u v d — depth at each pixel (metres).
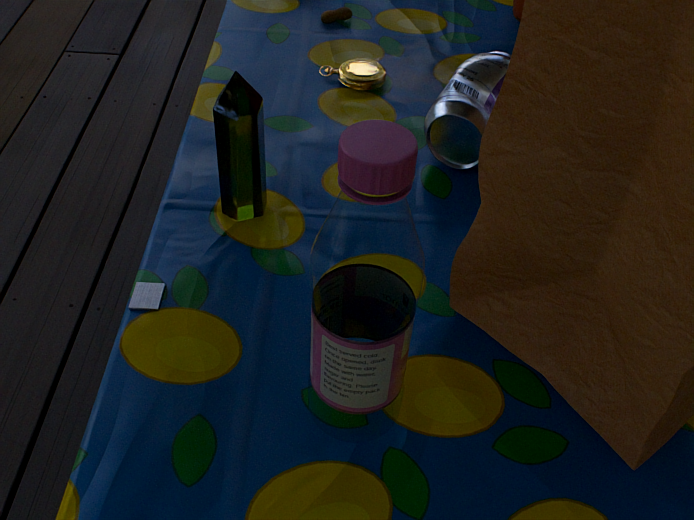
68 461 1.209
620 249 0.376
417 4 0.835
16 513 1.141
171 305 0.490
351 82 0.690
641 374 0.387
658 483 0.412
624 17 0.313
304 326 0.483
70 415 1.271
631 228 0.363
